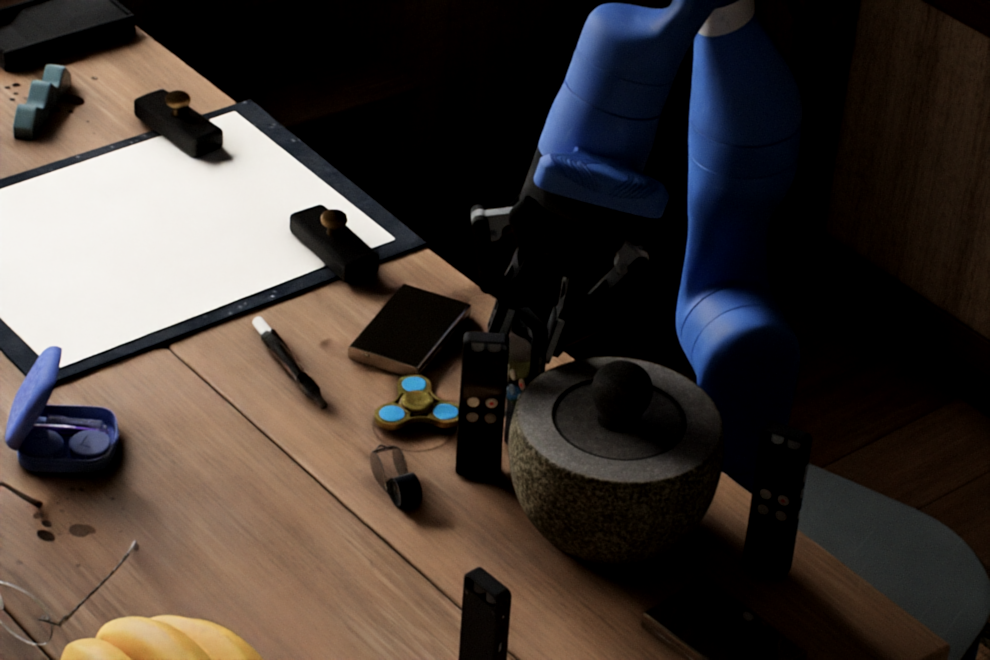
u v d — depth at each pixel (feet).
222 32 9.716
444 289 6.716
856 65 10.103
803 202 10.607
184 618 5.333
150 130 7.279
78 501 5.946
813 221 10.598
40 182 7.007
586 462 5.652
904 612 5.781
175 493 5.986
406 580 5.780
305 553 5.837
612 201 5.539
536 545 5.901
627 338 10.578
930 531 8.130
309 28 9.776
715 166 6.807
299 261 6.764
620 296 5.890
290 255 6.784
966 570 7.986
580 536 5.711
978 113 9.667
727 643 5.602
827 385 10.384
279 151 7.200
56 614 5.633
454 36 11.096
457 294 6.700
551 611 5.721
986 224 9.835
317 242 6.745
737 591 5.808
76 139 7.219
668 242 11.174
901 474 9.941
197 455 6.104
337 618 5.666
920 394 10.367
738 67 6.642
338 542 5.874
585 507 5.645
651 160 11.429
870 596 5.819
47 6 7.714
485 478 6.089
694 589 5.740
